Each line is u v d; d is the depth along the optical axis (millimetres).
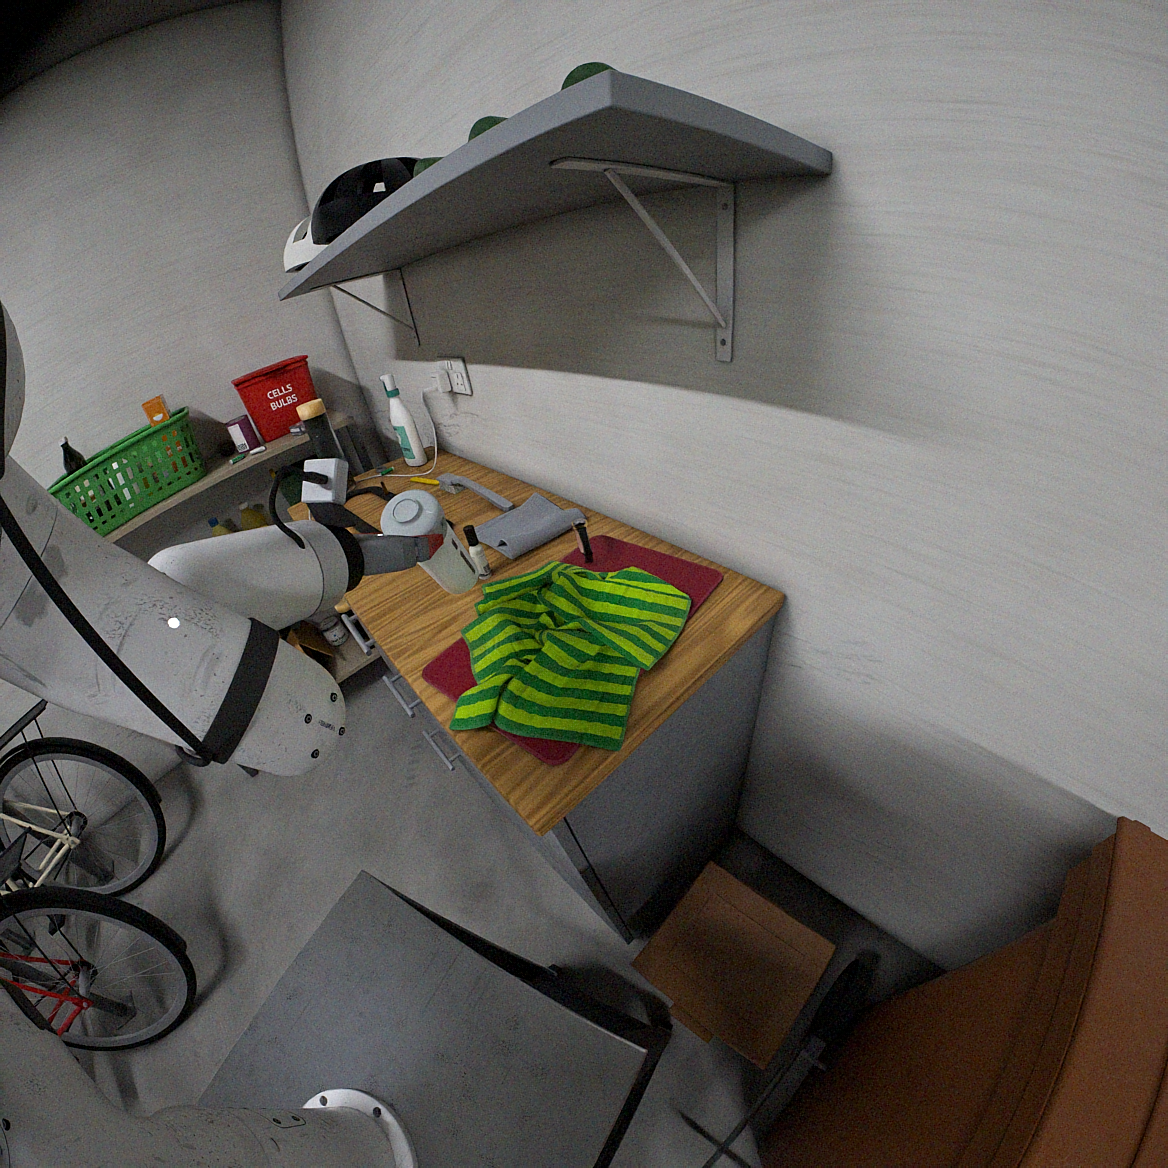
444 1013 308
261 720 194
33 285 450
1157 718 352
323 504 312
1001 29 140
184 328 921
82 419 777
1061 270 241
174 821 1225
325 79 586
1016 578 408
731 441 565
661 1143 698
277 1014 285
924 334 347
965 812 622
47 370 616
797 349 437
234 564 215
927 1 153
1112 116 139
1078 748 439
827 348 416
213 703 167
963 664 504
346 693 1705
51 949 719
